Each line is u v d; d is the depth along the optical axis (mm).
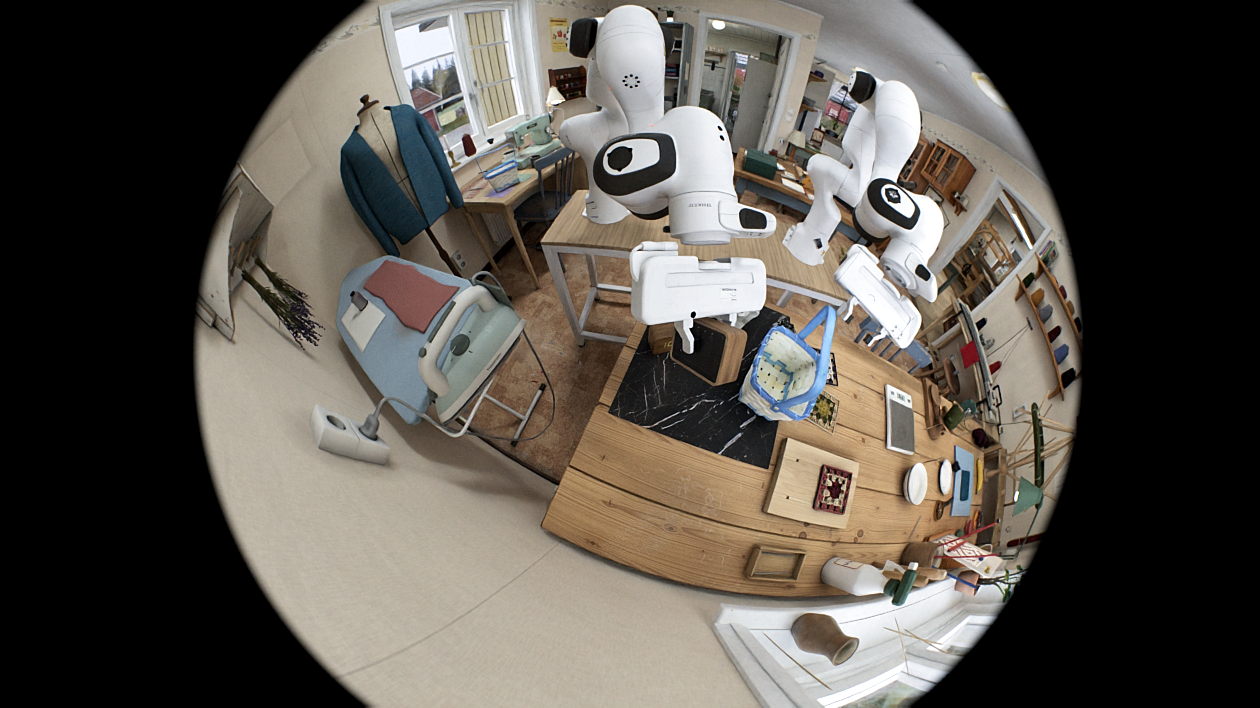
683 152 224
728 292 302
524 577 230
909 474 381
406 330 477
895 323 291
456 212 1221
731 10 654
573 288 1659
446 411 380
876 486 418
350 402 320
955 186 726
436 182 731
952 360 1103
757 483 456
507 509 453
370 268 620
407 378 419
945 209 1058
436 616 83
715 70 2771
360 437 211
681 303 278
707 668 121
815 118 1750
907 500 360
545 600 198
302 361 211
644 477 467
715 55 2447
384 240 686
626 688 83
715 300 297
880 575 196
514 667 73
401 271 579
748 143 2859
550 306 1589
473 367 400
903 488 385
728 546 396
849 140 366
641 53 180
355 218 581
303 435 111
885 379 562
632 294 282
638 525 421
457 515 292
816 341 618
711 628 218
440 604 100
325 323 562
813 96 1347
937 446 435
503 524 367
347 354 565
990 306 616
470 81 732
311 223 339
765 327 631
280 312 146
